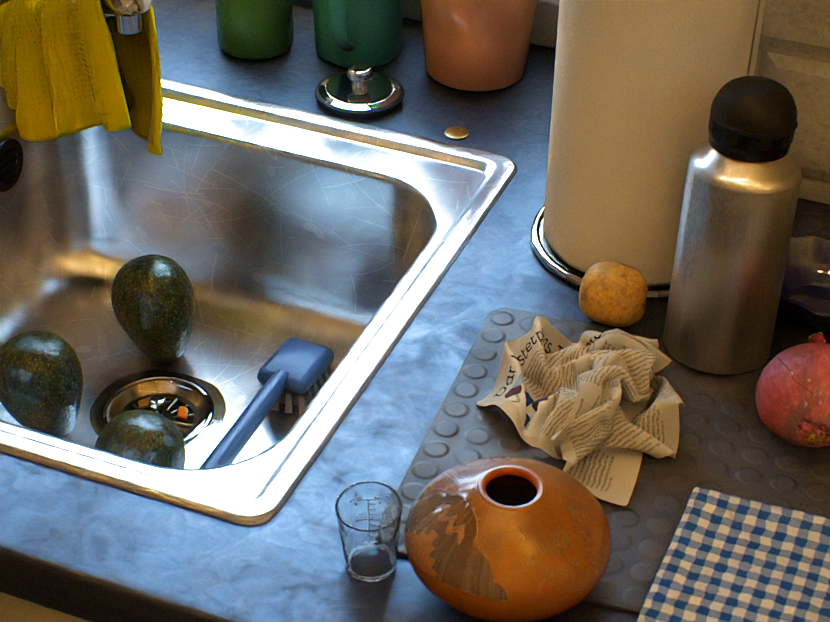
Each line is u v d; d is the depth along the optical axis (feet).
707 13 3.913
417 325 4.232
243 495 3.743
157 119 4.741
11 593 3.641
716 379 4.074
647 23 3.929
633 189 4.180
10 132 4.971
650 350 4.007
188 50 5.337
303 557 3.582
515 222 4.609
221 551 3.590
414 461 3.815
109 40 4.575
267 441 4.712
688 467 3.821
